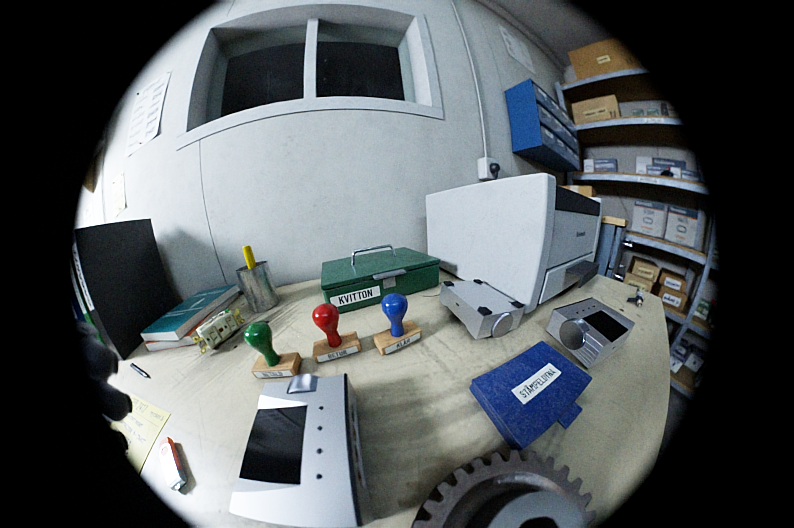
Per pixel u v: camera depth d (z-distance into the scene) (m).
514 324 0.190
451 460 0.076
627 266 0.634
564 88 0.450
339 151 0.390
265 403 0.092
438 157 0.484
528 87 0.353
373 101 0.360
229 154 0.283
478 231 0.279
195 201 0.280
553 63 0.447
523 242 0.194
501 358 0.156
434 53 0.333
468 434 0.092
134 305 0.137
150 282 0.200
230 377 0.140
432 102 0.407
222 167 0.287
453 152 0.494
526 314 0.218
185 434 0.054
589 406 0.071
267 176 0.347
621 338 0.092
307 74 0.308
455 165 0.512
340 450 0.067
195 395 0.100
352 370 0.167
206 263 0.343
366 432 0.103
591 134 0.538
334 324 0.169
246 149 0.298
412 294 0.328
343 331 0.234
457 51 0.342
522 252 0.199
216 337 0.189
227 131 0.255
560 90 0.483
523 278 0.204
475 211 0.274
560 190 0.153
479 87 0.426
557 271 0.200
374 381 0.152
